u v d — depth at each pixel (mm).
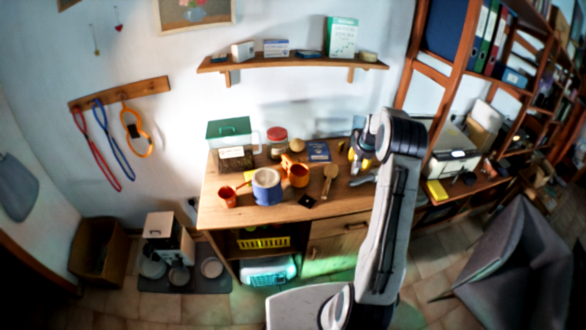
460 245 1387
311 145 1023
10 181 442
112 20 500
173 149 962
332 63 664
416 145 327
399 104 963
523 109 793
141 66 664
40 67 451
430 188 855
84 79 599
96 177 951
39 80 484
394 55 839
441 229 1524
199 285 1167
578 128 1456
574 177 1881
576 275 708
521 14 519
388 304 308
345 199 794
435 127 740
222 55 667
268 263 998
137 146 899
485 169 942
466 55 521
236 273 1110
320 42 763
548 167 1055
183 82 761
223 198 767
